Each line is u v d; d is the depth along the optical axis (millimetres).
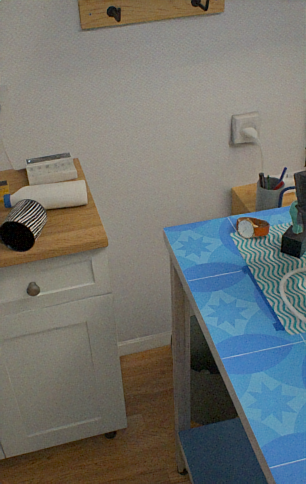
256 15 1529
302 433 804
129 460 1774
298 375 888
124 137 1631
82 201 1373
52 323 1422
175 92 1594
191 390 1766
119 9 1317
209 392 1735
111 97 1552
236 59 1586
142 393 1983
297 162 1847
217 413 1808
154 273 1953
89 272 1371
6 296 1346
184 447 1545
